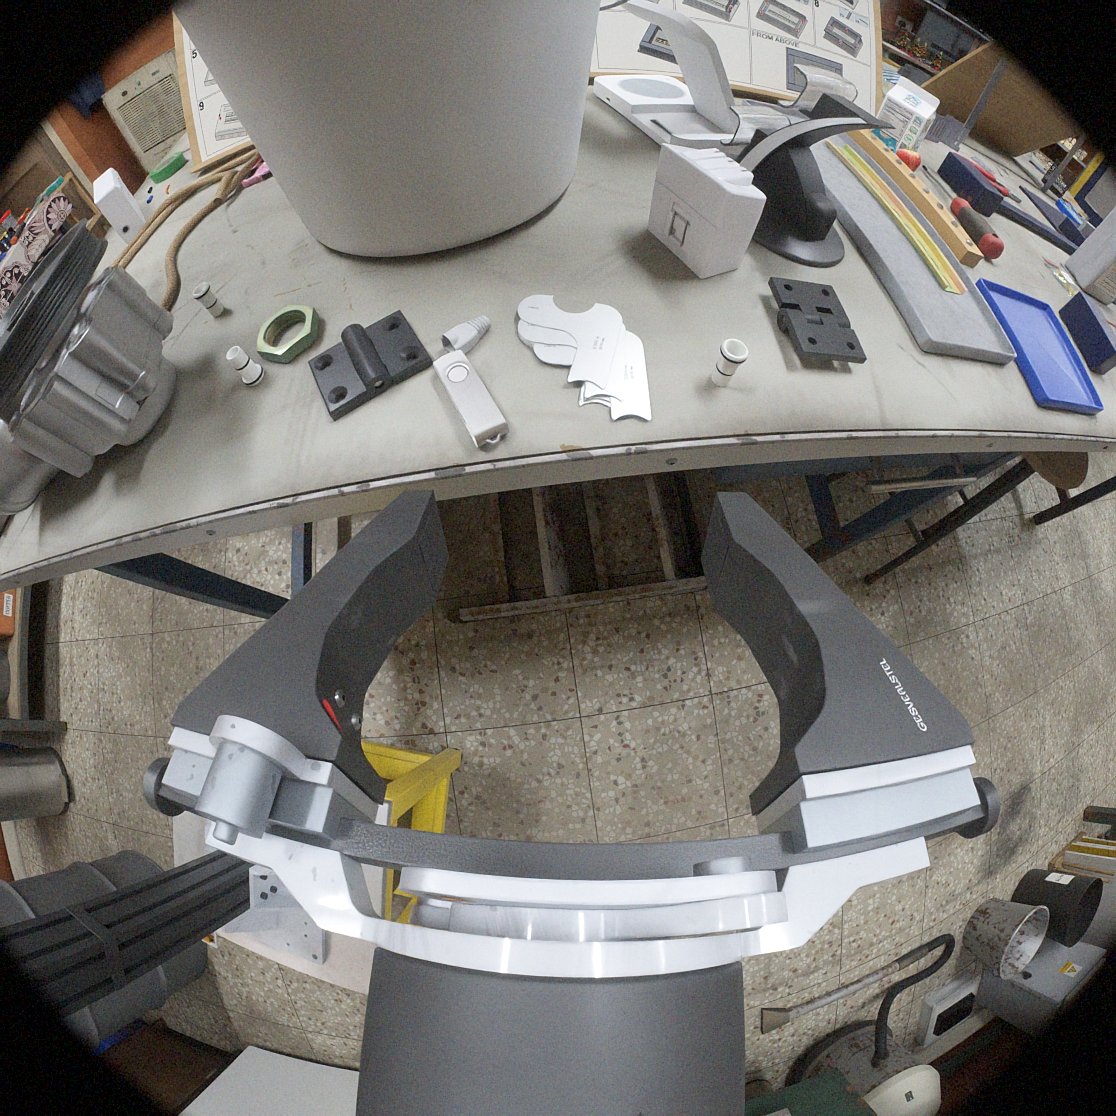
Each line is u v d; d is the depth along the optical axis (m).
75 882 0.537
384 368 0.231
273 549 1.068
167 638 1.004
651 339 0.249
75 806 0.847
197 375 0.249
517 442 0.231
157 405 0.223
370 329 0.243
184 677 0.979
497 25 0.118
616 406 0.233
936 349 0.250
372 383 0.228
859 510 1.099
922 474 1.131
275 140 0.158
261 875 0.411
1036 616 1.018
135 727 0.936
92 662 0.976
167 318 0.210
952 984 0.699
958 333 0.259
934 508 1.104
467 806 0.924
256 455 0.231
